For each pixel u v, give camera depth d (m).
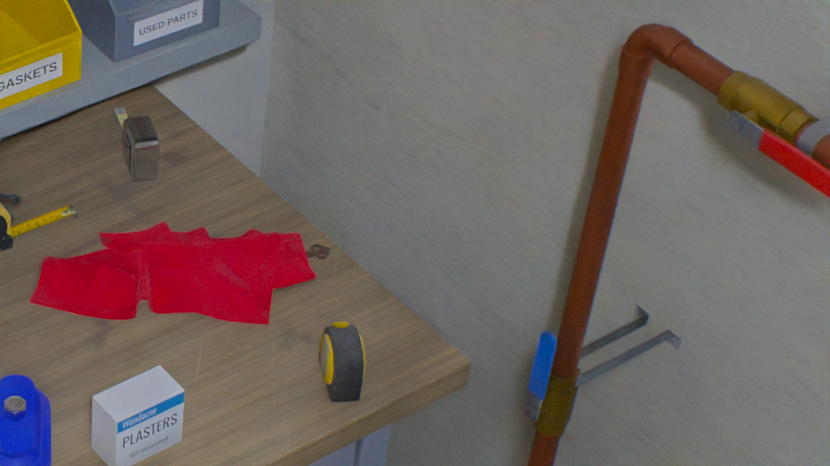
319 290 2.258
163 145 2.463
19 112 2.102
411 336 2.200
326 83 2.580
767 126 1.728
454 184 2.421
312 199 2.708
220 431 2.088
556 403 2.134
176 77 2.591
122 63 2.163
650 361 2.224
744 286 2.055
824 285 1.959
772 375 2.066
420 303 2.574
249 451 2.066
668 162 2.087
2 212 2.271
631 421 2.290
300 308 2.235
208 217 2.356
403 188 2.515
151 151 2.374
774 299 2.024
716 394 2.150
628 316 2.229
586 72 2.147
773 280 2.016
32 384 2.095
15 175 2.416
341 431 2.099
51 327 2.210
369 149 2.549
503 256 2.387
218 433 2.086
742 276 2.052
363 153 2.564
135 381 2.037
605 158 1.931
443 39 2.339
